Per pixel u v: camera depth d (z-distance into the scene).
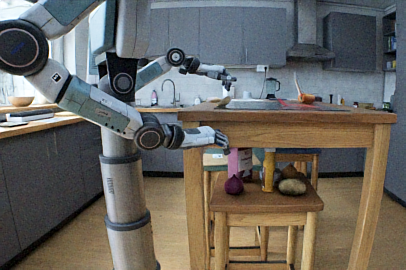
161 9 2.984
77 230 1.775
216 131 0.696
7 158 1.243
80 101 0.451
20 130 1.307
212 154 1.357
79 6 0.397
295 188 0.807
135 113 0.546
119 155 0.638
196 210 0.794
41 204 1.505
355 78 3.482
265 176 0.848
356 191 2.700
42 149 1.543
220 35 3.049
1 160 1.204
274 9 3.001
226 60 3.099
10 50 0.340
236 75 3.466
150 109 2.919
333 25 3.034
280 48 3.080
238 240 1.805
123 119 0.514
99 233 1.773
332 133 0.775
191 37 3.048
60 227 1.764
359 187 2.816
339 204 2.389
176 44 3.060
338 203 2.413
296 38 3.256
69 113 2.051
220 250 0.792
